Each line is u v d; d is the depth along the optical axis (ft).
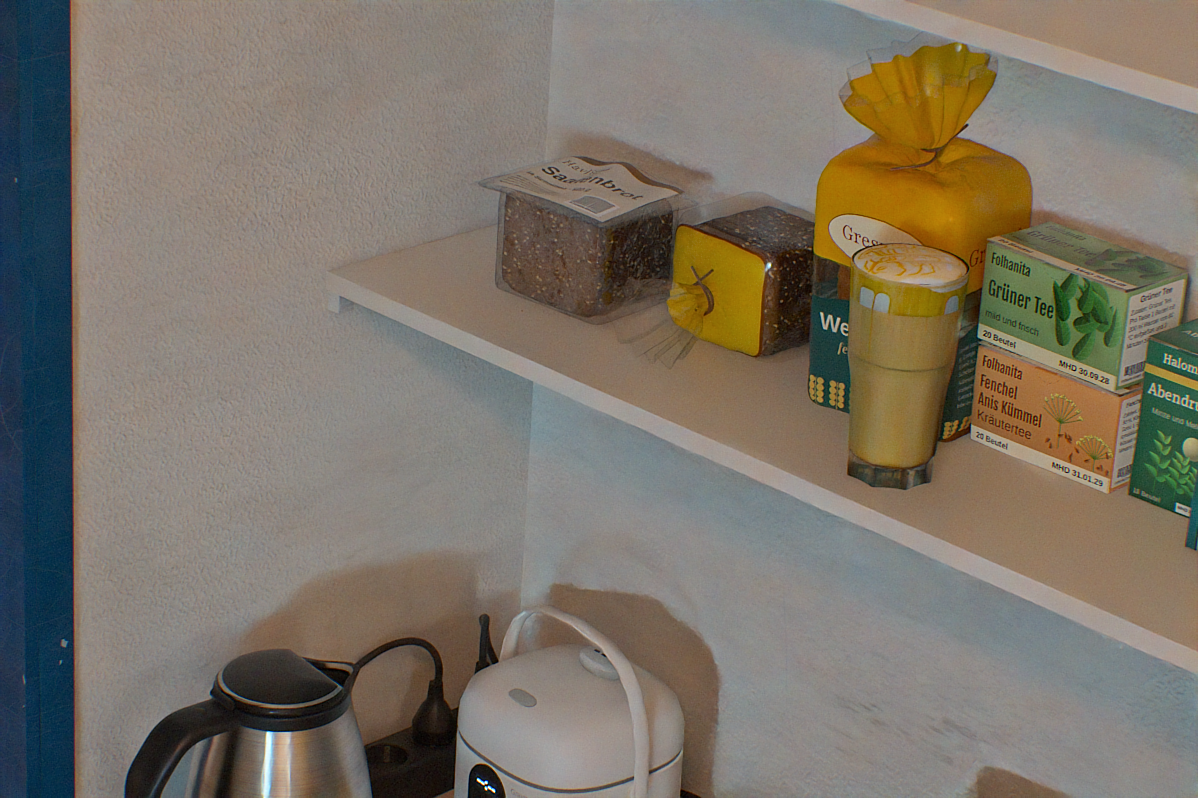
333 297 8.247
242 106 7.843
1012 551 6.866
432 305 8.027
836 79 7.884
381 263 8.288
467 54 8.361
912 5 6.600
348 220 8.234
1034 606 7.831
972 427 7.416
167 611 8.203
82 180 7.547
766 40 8.021
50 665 7.928
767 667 8.563
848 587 8.273
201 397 8.052
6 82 7.322
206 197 7.851
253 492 8.295
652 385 7.621
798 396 7.613
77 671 8.038
